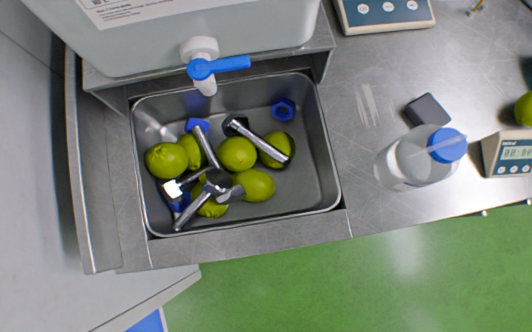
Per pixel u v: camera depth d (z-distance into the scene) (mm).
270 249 496
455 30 565
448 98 540
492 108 538
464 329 1287
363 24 537
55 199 498
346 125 531
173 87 541
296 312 1306
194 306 1307
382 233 1363
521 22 572
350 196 511
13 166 410
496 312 1298
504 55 557
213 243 498
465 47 559
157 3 279
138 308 689
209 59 357
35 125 477
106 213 475
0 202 371
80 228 412
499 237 1358
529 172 503
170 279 963
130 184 513
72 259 505
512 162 492
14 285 359
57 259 465
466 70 550
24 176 431
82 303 496
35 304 386
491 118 535
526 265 1335
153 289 815
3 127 401
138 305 695
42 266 425
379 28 540
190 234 500
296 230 502
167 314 1300
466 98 541
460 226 1368
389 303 1311
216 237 499
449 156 352
